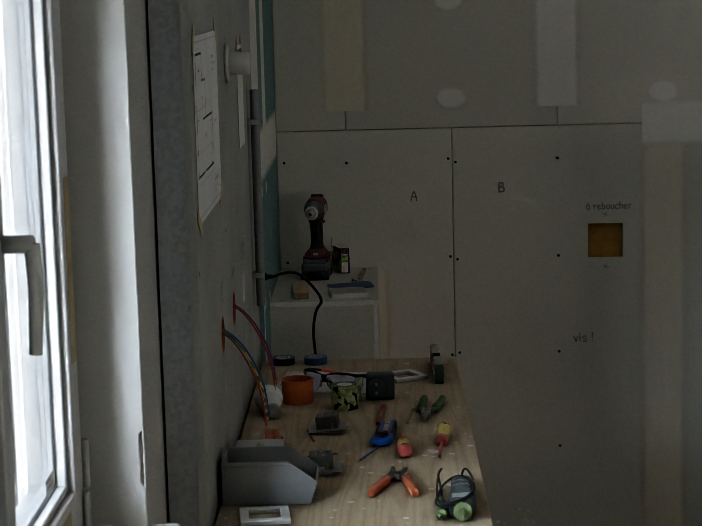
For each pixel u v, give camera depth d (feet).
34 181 8.003
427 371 13.330
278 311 15.275
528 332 17.146
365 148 16.901
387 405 12.288
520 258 17.040
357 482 10.407
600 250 17.100
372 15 16.714
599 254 17.106
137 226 8.581
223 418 10.498
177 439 9.382
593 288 17.075
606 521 17.416
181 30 9.039
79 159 8.417
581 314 17.114
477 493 10.120
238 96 12.168
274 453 10.288
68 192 8.249
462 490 9.808
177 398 9.349
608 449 17.309
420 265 17.061
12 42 7.963
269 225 15.521
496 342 17.164
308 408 12.261
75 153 8.413
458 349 17.183
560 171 16.911
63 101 8.195
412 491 10.060
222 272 10.662
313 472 10.302
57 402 8.166
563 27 16.708
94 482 8.651
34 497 8.006
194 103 9.256
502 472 17.355
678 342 17.142
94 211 8.453
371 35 16.741
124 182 8.431
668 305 17.089
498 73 16.780
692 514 17.396
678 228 16.977
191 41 9.179
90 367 8.566
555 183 16.929
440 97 16.818
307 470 10.301
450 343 17.175
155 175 9.175
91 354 8.556
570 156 16.889
